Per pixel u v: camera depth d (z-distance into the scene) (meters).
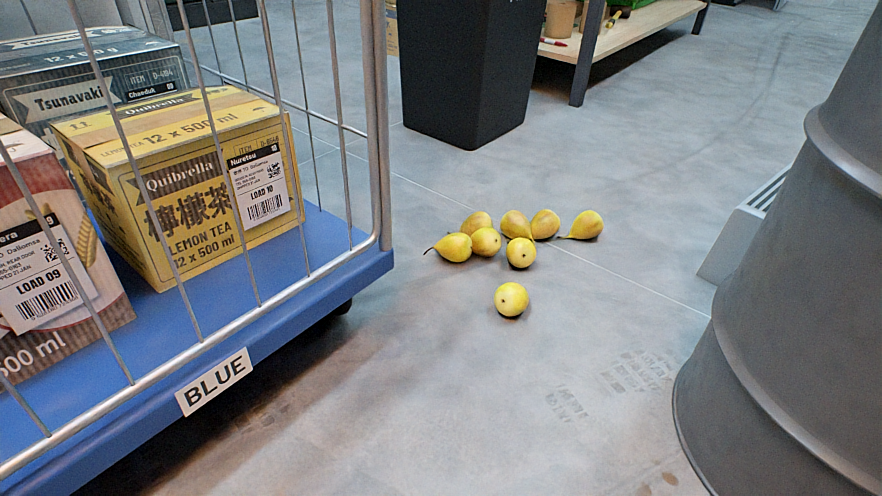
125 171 0.629
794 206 0.580
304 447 0.762
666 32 3.102
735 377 0.667
